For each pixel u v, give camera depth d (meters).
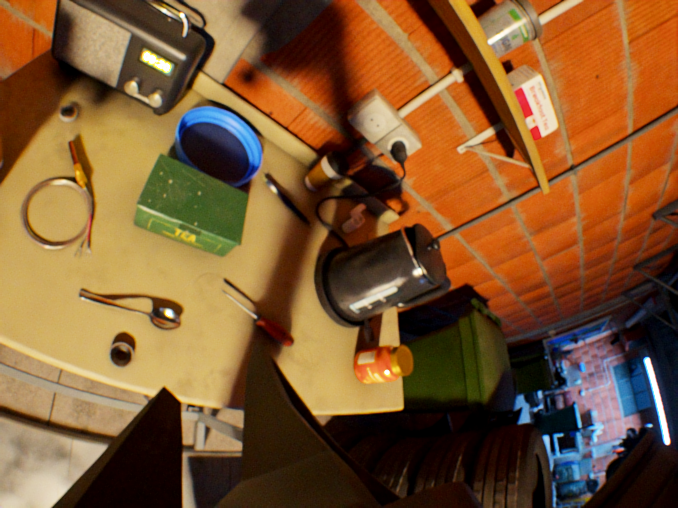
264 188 0.530
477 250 1.103
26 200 0.185
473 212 0.894
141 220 0.293
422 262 0.420
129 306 0.259
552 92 0.516
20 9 0.231
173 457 0.059
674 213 0.893
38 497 0.084
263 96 0.552
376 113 0.540
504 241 1.052
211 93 0.491
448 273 1.270
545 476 0.681
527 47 0.439
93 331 0.211
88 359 0.194
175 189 0.315
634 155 0.632
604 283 1.640
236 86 0.526
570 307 2.070
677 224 0.769
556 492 4.243
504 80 0.329
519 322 2.260
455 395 0.996
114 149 0.309
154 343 0.264
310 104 0.578
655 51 0.355
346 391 0.455
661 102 0.458
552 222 0.947
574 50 0.420
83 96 0.280
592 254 1.200
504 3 0.300
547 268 1.300
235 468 0.278
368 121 0.556
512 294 1.586
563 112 0.554
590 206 0.862
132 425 0.054
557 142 0.634
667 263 1.484
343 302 0.494
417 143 0.602
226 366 0.323
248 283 0.413
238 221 0.377
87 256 0.237
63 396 0.498
